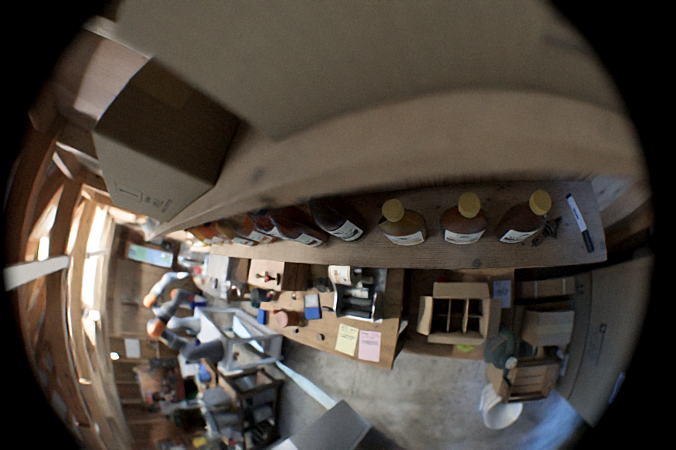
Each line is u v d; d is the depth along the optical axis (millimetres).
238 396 1431
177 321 1661
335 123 72
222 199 119
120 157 79
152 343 2573
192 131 115
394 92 53
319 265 1067
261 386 1741
